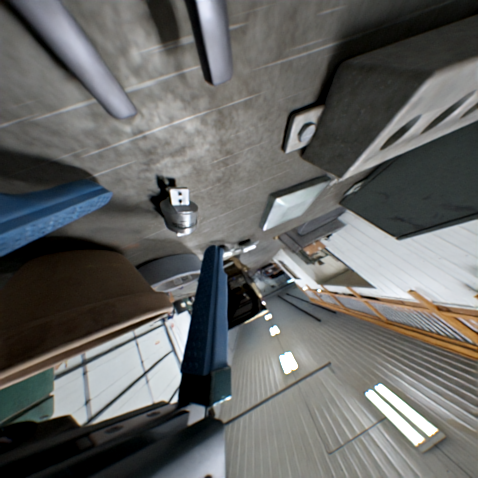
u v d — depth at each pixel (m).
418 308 2.350
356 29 0.066
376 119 0.076
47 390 0.196
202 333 0.062
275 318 11.623
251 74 0.064
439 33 0.074
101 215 0.095
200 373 0.051
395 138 0.094
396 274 2.360
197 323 0.069
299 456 2.860
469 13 0.082
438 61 0.059
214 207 0.144
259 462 3.068
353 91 0.076
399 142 0.096
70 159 0.063
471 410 2.404
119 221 0.107
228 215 0.172
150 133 0.067
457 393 2.671
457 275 1.680
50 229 0.052
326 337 6.129
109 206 0.092
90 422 2.404
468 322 2.036
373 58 0.069
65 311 0.072
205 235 0.194
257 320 13.489
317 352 5.499
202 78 0.058
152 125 0.065
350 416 3.094
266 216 0.212
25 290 0.079
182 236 0.169
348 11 0.059
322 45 0.066
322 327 7.008
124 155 0.070
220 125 0.077
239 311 2.443
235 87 0.066
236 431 3.974
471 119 0.118
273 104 0.080
